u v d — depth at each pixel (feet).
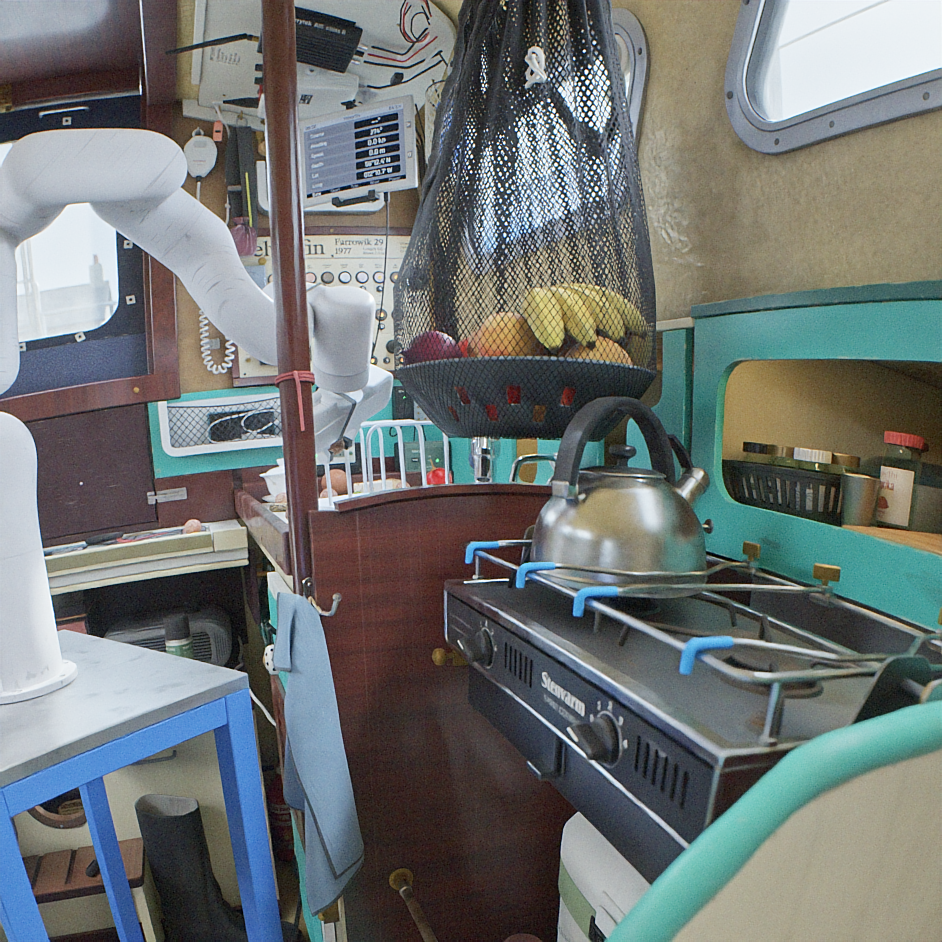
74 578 4.151
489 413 2.351
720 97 1.727
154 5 2.293
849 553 1.980
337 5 2.319
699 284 2.353
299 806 2.986
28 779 2.050
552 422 2.225
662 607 2.244
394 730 2.892
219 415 4.697
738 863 1.059
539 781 3.177
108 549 4.078
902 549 1.774
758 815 1.047
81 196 1.751
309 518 2.430
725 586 1.815
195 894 4.953
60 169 1.647
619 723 1.548
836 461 2.243
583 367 2.014
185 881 4.872
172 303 4.232
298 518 2.457
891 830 1.147
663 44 1.775
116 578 4.207
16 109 3.317
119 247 4.052
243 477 5.023
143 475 4.797
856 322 1.653
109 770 2.260
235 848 2.881
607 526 1.927
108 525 4.901
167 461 4.819
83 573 4.152
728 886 1.087
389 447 5.170
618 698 1.528
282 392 2.243
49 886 4.509
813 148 1.542
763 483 2.398
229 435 4.711
